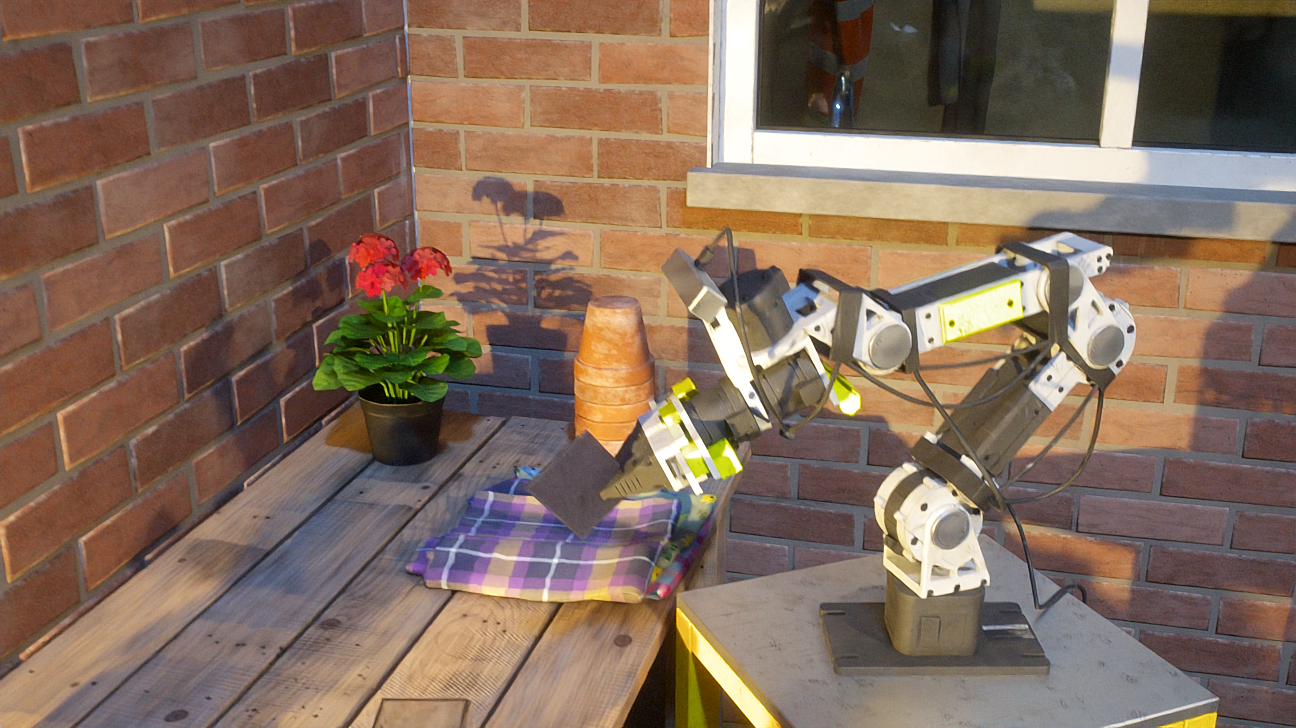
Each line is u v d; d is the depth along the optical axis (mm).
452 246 2318
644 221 2217
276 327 1894
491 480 1856
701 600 1483
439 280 2344
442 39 2206
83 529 1520
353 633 1478
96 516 1537
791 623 1437
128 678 1402
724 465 1186
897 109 3924
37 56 1381
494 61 2194
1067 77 3782
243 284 1798
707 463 1181
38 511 1441
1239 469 2103
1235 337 2044
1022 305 1273
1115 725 1266
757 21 2138
